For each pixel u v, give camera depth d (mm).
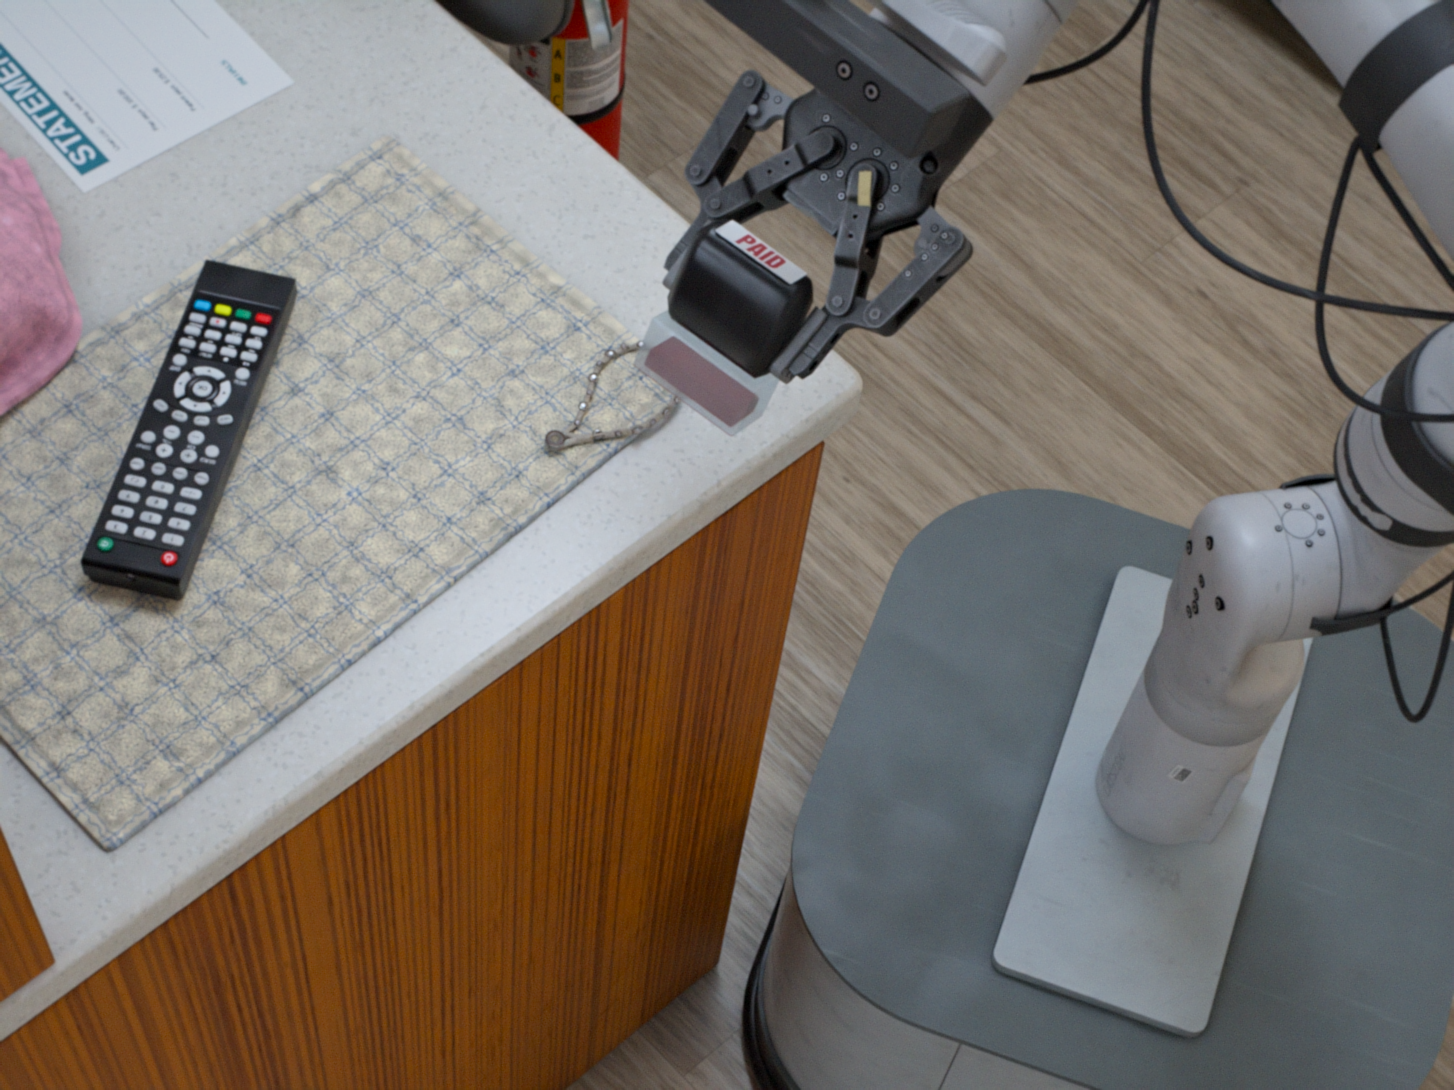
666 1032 1897
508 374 1265
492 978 1544
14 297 1210
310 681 1168
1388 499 1219
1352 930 1652
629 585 1250
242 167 1323
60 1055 1156
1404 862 1680
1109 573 1776
